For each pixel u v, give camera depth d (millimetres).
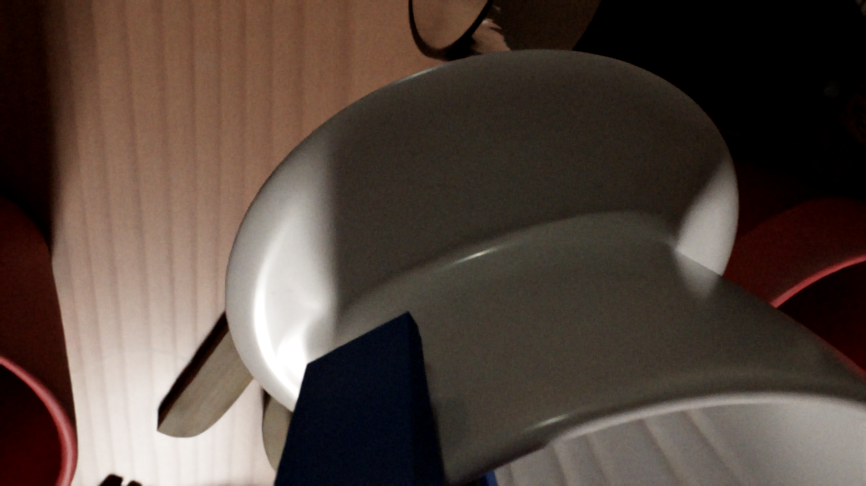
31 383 244
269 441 395
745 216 333
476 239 188
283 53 309
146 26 293
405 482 93
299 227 178
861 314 374
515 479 196
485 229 188
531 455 199
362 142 168
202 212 337
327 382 126
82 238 331
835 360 125
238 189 335
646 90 175
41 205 320
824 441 166
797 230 312
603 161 183
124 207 328
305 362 202
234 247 182
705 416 189
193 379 372
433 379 132
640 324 127
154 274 347
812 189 336
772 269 304
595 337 124
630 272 156
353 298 192
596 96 172
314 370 132
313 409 120
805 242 305
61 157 311
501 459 106
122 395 377
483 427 110
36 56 290
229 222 342
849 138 392
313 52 312
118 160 317
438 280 187
